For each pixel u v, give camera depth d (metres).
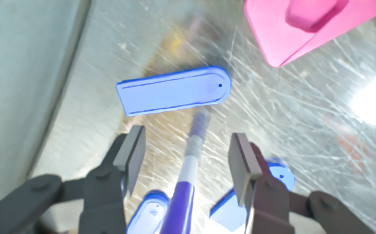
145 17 0.196
